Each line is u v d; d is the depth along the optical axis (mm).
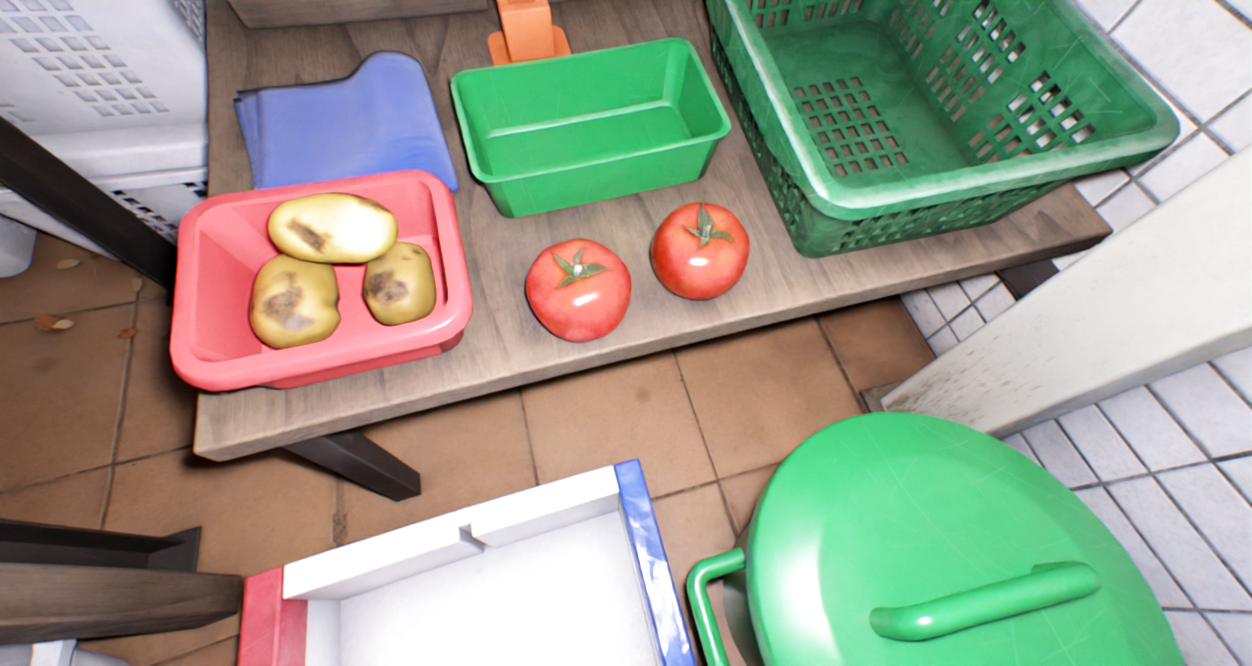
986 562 345
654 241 385
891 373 715
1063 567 312
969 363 533
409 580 570
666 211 445
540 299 352
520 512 496
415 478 613
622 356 402
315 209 334
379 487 557
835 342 732
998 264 445
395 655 543
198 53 557
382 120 445
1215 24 413
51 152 586
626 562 582
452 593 565
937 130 490
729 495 636
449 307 329
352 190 369
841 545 347
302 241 337
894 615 304
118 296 724
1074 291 422
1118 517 557
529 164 460
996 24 445
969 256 434
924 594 335
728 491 638
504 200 409
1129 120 373
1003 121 444
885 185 333
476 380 372
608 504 550
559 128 480
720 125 421
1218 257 343
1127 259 385
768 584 344
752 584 350
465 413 668
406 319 362
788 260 427
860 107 501
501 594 566
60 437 646
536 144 470
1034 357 466
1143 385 503
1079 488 586
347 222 329
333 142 450
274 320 342
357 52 509
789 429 675
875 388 695
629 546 548
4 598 379
